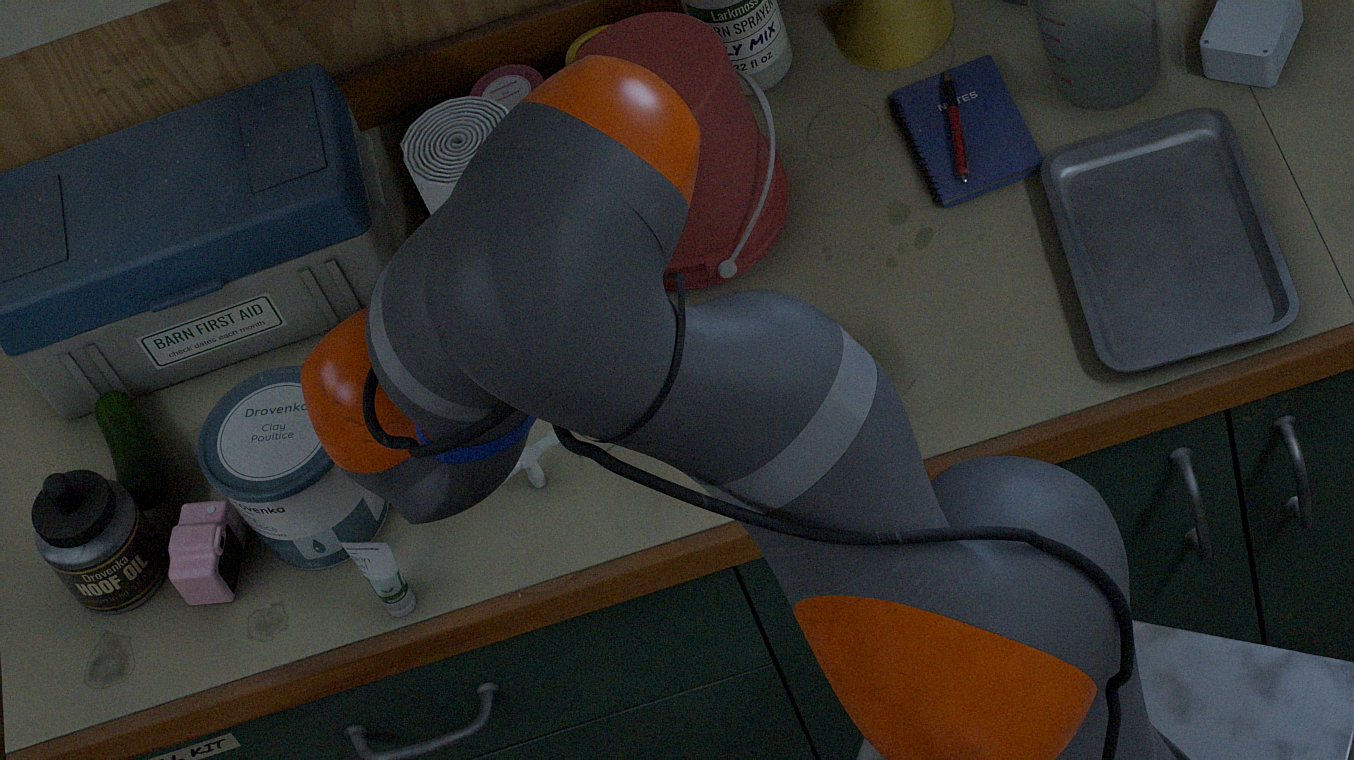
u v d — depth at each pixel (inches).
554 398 63.41
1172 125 95.40
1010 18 101.35
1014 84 99.35
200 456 91.50
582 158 62.85
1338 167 93.38
